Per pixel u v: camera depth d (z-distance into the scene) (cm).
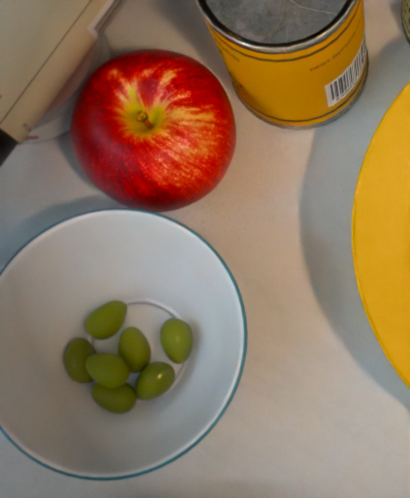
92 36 46.3
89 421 46.3
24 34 43.7
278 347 49.8
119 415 47.1
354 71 49.3
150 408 47.5
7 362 45.1
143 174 45.9
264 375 49.4
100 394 46.3
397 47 53.7
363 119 52.7
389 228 41.7
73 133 46.9
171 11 54.3
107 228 46.2
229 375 44.3
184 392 47.2
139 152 45.7
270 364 49.6
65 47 45.0
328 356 49.6
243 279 50.6
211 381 45.9
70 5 44.6
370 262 41.2
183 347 46.9
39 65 44.3
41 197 51.7
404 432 48.7
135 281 48.6
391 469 48.3
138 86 46.5
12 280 45.2
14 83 43.7
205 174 47.2
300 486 48.1
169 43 53.8
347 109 52.4
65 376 47.3
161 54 47.3
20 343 45.9
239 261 50.8
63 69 45.5
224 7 42.8
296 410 49.0
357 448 48.6
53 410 45.8
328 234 51.2
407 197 42.1
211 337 47.1
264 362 49.6
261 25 42.7
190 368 48.1
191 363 48.2
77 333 48.4
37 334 46.7
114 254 47.4
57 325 47.5
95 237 46.5
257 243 51.1
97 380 45.7
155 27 54.0
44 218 51.4
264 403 49.1
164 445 44.0
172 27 54.0
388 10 54.2
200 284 47.0
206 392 45.7
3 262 50.9
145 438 45.3
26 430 43.8
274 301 50.3
